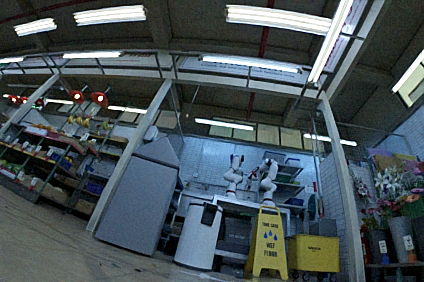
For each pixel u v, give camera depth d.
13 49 3.840
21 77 4.984
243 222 2.358
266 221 1.412
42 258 0.269
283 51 2.851
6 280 0.137
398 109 2.429
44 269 0.227
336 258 1.136
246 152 3.684
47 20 2.560
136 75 2.549
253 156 3.624
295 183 2.893
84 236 0.833
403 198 0.969
